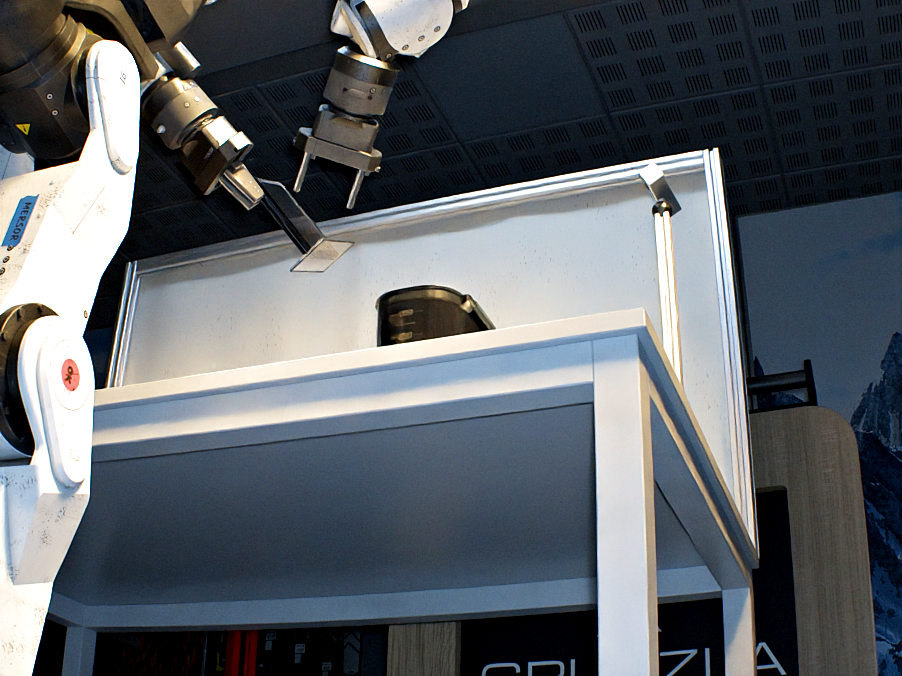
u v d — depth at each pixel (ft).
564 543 5.346
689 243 6.768
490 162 15.469
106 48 3.822
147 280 8.222
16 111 3.794
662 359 3.660
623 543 3.206
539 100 14.288
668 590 5.662
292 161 15.543
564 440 4.242
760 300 12.732
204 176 5.257
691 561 5.595
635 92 14.065
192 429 3.931
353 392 3.761
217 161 5.149
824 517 6.619
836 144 14.776
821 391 11.992
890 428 11.520
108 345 15.994
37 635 3.245
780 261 12.854
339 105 5.106
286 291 7.663
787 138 14.726
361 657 18.851
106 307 19.322
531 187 7.207
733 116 14.386
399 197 16.258
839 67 13.407
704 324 6.507
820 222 12.883
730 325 6.302
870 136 14.574
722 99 14.097
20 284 3.412
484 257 7.234
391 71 5.059
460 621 7.245
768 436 6.980
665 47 13.299
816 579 6.469
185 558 5.790
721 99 14.098
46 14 3.634
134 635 10.275
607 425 3.388
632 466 3.301
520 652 7.164
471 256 7.285
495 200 7.240
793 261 12.793
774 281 12.772
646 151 15.131
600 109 14.400
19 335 3.270
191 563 5.867
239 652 9.081
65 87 3.765
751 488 5.823
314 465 4.534
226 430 3.882
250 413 3.872
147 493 4.919
